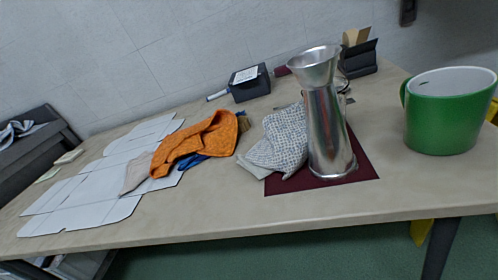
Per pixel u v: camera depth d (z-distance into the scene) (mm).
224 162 475
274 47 756
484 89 233
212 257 1159
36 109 1025
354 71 541
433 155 300
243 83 663
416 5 631
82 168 779
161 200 451
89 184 641
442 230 347
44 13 777
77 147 1033
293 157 343
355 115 433
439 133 273
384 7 652
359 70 537
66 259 1001
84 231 466
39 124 1083
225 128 527
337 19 684
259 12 696
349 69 545
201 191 426
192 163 506
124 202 492
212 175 454
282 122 363
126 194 517
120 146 804
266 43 751
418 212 256
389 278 815
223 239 1223
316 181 339
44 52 868
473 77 271
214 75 845
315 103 271
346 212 281
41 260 1199
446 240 357
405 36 692
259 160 388
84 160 842
